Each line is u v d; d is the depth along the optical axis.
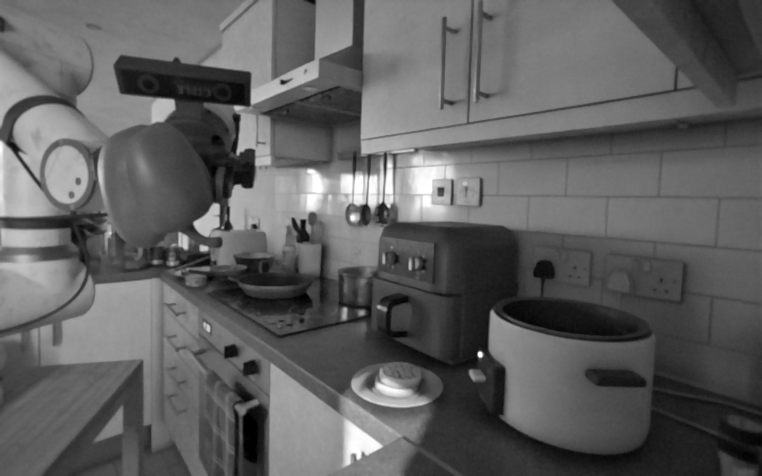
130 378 0.728
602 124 0.651
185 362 1.596
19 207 0.646
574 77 0.680
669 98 0.582
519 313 0.755
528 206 1.075
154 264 1.949
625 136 0.893
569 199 0.991
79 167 0.414
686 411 0.701
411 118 0.982
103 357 1.743
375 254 1.574
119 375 0.720
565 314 0.754
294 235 2.057
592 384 0.540
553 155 1.020
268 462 1.009
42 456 0.498
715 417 0.685
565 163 0.997
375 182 1.566
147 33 2.705
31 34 0.621
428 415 0.660
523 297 0.769
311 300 1.370
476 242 0.866
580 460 0.555
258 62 1.661
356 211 1.625
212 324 1.327
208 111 0.448
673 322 0.832
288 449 0.923
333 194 1.792
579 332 0.740
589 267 0.949
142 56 3.157
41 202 0.660
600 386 0.511
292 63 1.631
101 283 1.734
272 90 1.237
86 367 0.750
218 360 1.287
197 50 2.990
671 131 0.828
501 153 1.136
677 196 0.822
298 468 0.888
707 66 0.381
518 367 0.595
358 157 1.631
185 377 1.599
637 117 0.613
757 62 0.462
